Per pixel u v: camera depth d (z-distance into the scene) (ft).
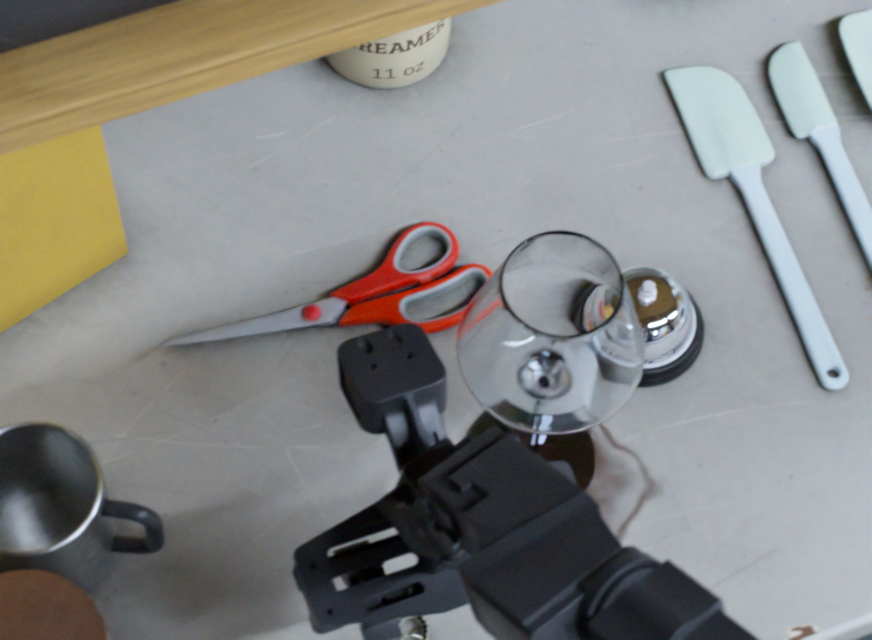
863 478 4.059
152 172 4.341
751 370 4.165
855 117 4.468
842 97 4.492
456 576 3.272
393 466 4.037
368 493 4.008
